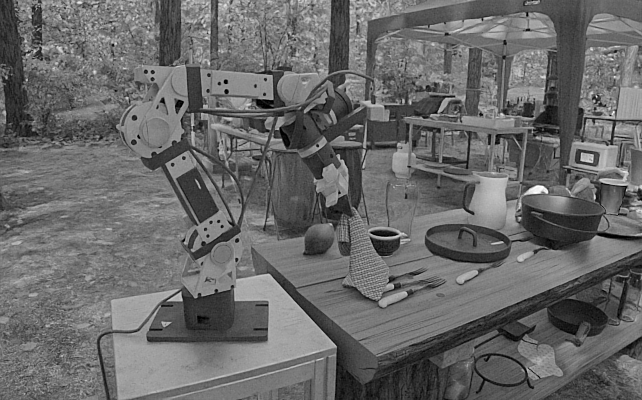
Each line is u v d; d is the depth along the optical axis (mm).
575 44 3284
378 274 838
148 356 659
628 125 17390
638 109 9291
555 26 3395
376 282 831
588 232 988
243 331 724
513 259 1019
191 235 724
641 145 4454
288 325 764
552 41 6383
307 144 773
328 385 714
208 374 622
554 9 3384
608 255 1031
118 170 6135
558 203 1197
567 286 890
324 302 821
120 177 5662
